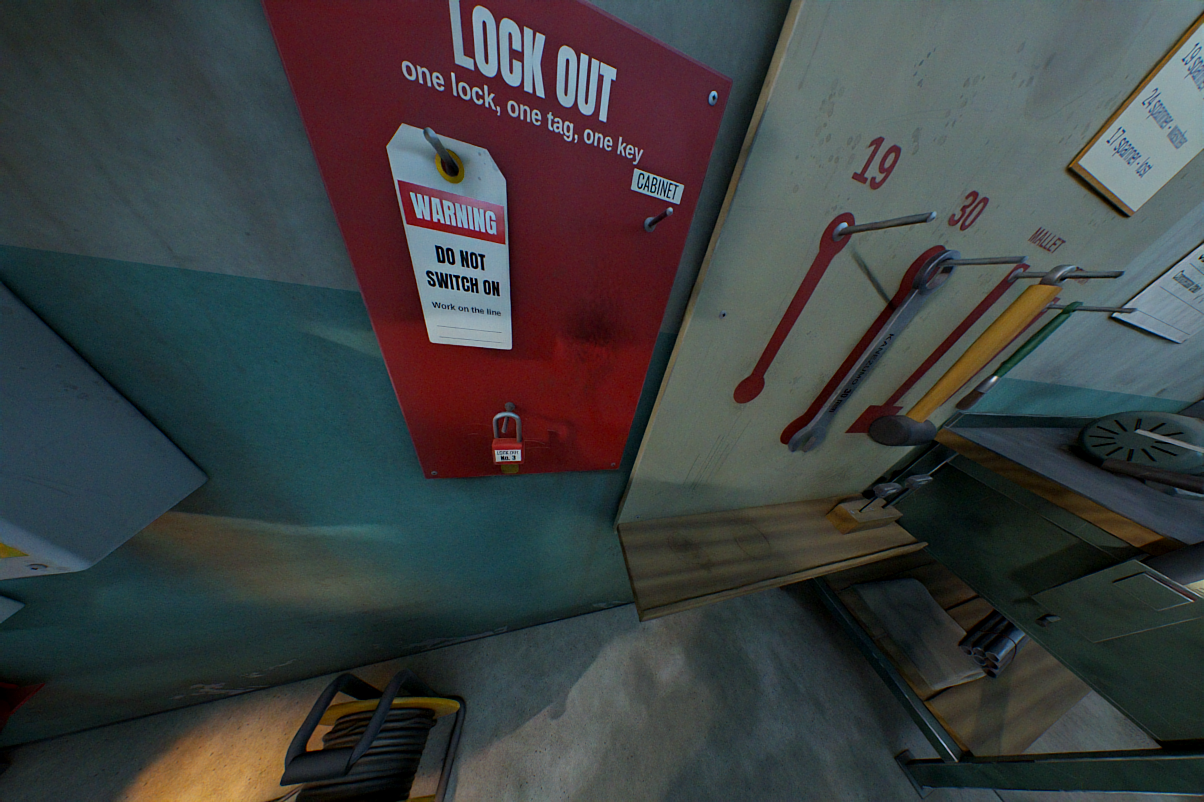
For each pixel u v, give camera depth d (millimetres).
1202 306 625
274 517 348
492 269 214
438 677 709
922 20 183
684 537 505
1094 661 508
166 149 163
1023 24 198
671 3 176
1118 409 994
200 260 194
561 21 161
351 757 380
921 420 438
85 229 173
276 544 377
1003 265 343
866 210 254
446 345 257
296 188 184
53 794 492
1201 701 426
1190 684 434
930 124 223
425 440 315
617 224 231
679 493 492
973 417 661
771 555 509
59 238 173
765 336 317
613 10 172
